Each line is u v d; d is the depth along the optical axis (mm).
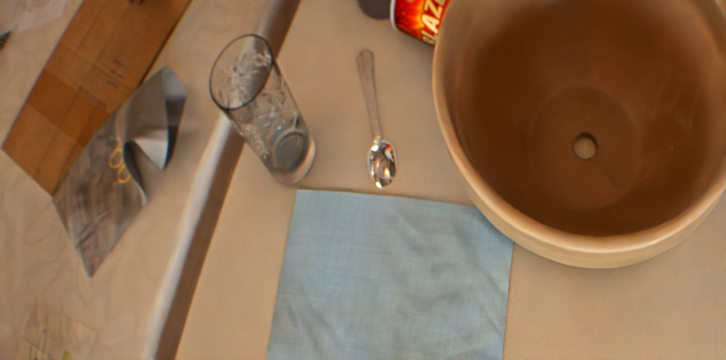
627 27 556
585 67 584
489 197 435
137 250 565
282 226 569
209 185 597
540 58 570
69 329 547
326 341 543
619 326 547
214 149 587
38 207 580
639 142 576
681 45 529
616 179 568
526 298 553
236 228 570
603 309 550
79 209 564
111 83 610
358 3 625
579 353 542
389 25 620
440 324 546
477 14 507
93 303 553
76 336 545
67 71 617
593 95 589
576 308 551
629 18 550
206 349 543
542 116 583
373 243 563
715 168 474
